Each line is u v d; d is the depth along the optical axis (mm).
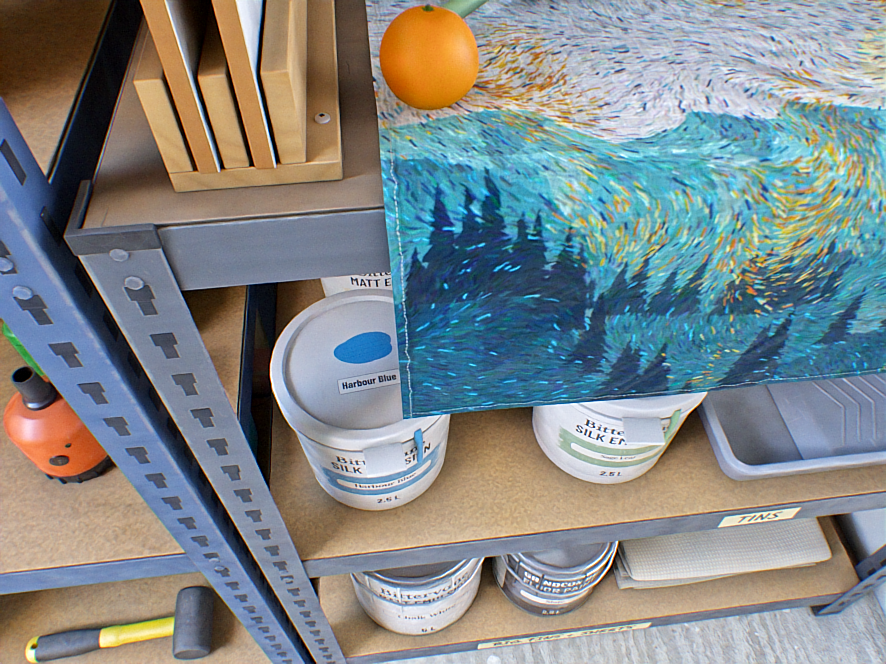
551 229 338
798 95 380
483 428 743
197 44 301
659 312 398
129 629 937
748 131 357
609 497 693
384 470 547
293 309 847
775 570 1016
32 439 585
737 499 691
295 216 323
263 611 740
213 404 427
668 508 685
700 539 1002
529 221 333
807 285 399
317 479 695
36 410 589
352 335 622
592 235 343
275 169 327
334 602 988
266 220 321
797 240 362
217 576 647
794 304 408
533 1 448
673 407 570
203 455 474
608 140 352
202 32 313
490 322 389
